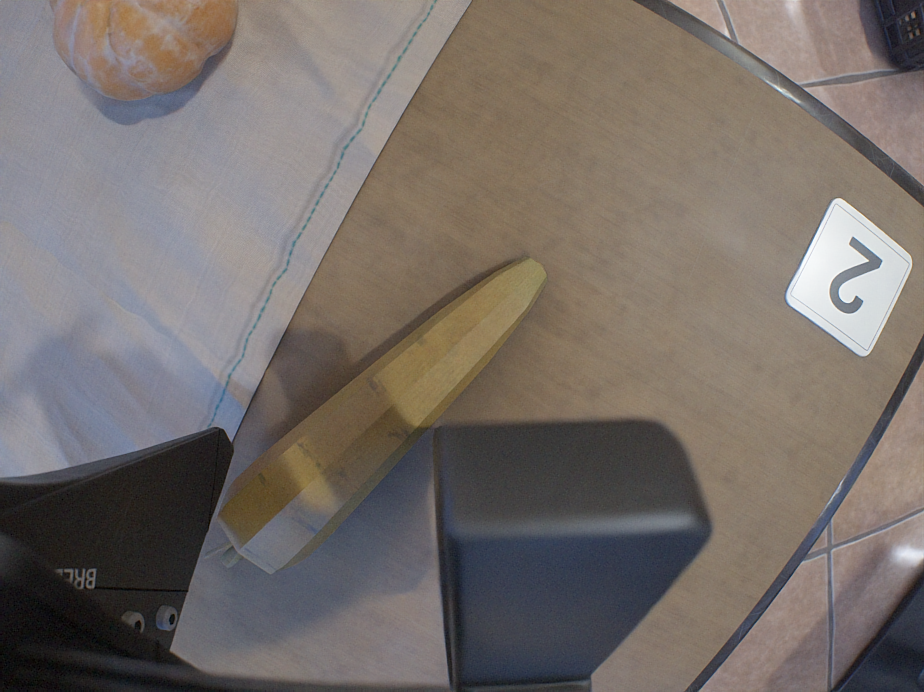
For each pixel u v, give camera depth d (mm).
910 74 769
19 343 164
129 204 154
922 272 145
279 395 161
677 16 139
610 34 141
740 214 146
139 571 101
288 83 147
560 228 150
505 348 156
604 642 54
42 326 162
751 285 149
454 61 145
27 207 156
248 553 136
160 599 109
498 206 150
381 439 136
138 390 163
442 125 148
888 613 919
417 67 145
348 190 151
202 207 153
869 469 877
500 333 139
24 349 164
